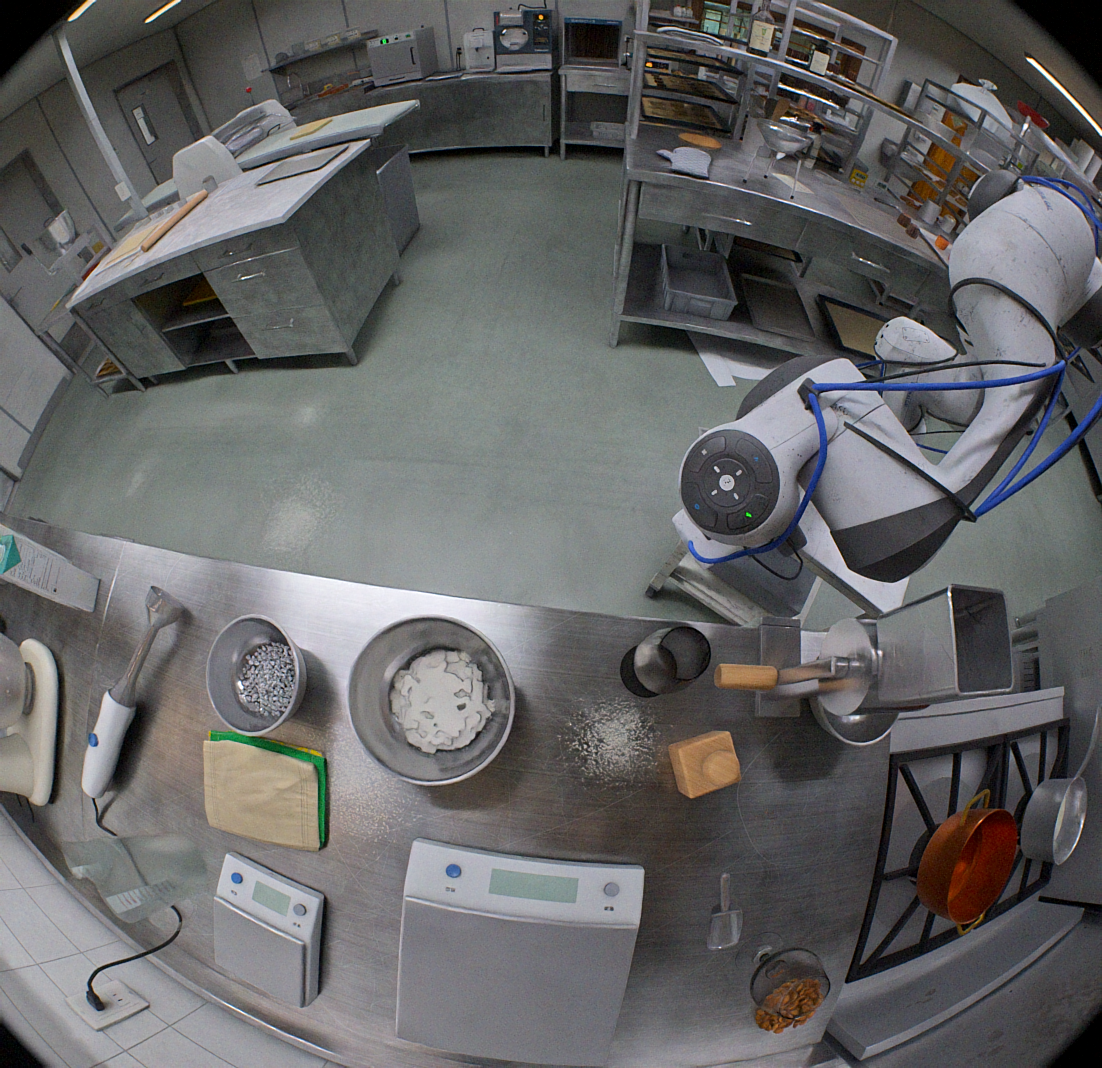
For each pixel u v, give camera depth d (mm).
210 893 374
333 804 441
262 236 1057
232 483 1585
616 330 1694
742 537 273
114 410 1829
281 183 1108
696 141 1133
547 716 485
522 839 433
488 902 372
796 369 267
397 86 2011
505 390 1709
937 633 203
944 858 360
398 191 1824
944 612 199
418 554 1463
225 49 1380
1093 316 141
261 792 429
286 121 1446
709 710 483
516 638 517
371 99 2075
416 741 453
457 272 2028
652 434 1628
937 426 1698
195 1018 209
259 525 1511
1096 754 364
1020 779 466
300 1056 235
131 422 1773
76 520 1552
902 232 970
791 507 282
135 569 550
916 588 1393
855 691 275
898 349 473
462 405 1685
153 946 288
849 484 251
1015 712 521
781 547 447
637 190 1082
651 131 1179
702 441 276
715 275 1730
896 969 363
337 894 397
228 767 438
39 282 1381
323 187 1116
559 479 1559
